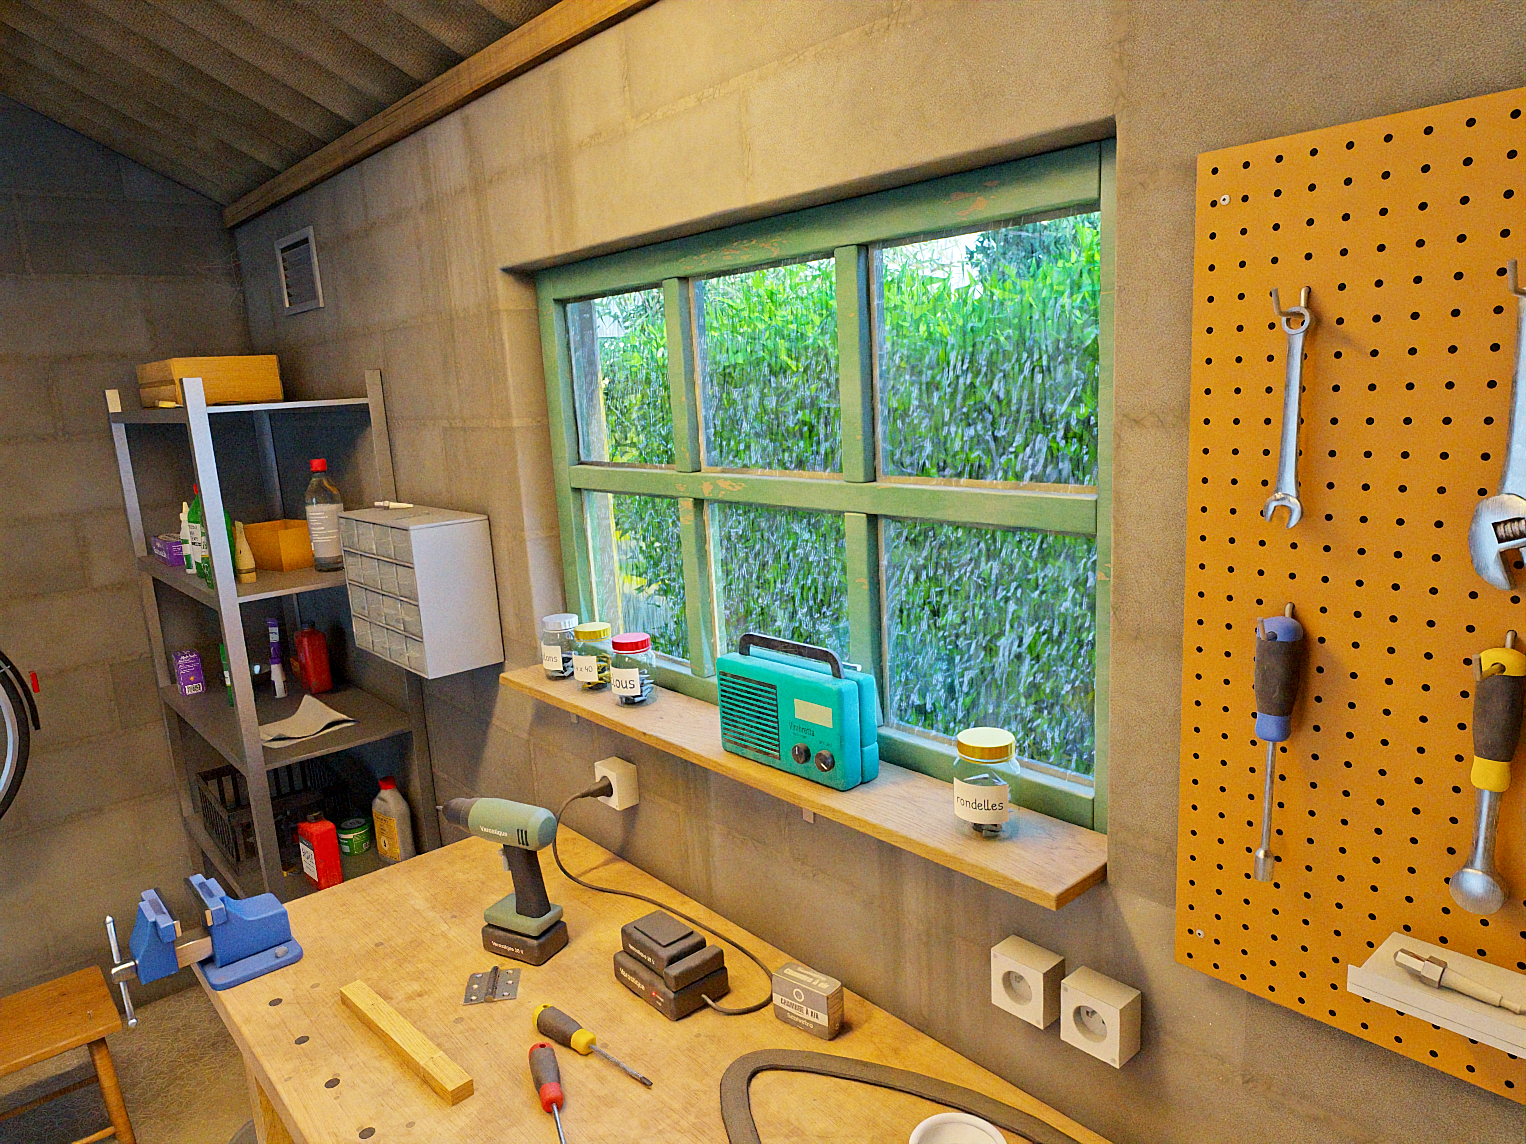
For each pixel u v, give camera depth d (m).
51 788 2.818
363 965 1.538
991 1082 1.211
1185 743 0.940
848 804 1.245
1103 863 1.066
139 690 2.930
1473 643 0.752
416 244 2.045
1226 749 0.911
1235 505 0.867
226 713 2.631
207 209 2.902
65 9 2.058
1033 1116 1.141
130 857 2.965
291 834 2.817
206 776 2.884
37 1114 2.590
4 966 2.795
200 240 2.899
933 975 1.282
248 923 1.546
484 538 2.004
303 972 1.529
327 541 2.384
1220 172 0.829
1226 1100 1.000
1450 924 0.797
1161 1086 1.054
